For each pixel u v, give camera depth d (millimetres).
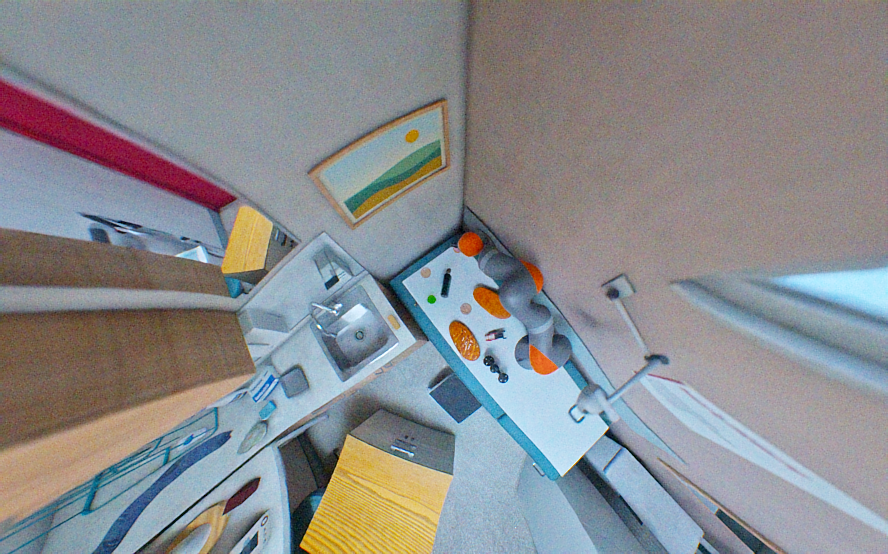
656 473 1329
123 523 1050
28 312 505
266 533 1079
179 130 369
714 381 557
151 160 375
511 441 1812
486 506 1619
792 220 321
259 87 370
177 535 1129
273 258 733
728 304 435
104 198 393
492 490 1655
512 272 1000
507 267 1012
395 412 1945
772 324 422
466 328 1443
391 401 1978
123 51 323
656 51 309
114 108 345
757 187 316
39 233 410
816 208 309
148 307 578
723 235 359
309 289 1085
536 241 1027
